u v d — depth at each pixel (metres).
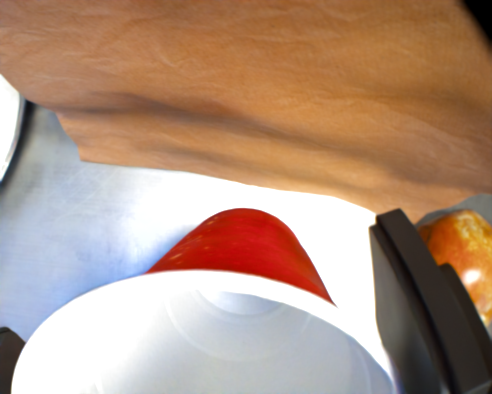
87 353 0.093
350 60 0.076
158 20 0.083
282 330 0.143
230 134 0.177
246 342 0.150
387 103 0.091
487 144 0.077
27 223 0.281
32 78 0.137
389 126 0.103
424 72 0.064
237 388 0.128
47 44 0.108
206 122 0.172
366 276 0.239
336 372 0.089
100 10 0.084
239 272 0.062
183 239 0.116
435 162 0.115
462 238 0.179
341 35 0.067
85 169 0.274
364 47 0.069
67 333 0.074
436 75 0.062
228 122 0.166
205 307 0.166
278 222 0.130
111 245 0.270
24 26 0.097
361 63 0.075
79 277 0.274
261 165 0.199
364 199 0.223
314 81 0.092
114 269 0.270
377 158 0.142
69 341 0.079
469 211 0.189
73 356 0.085
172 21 0.081
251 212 0.134
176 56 0.100
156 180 0.266
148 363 0.124
